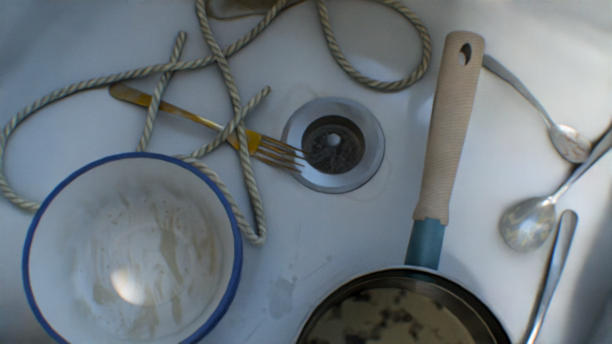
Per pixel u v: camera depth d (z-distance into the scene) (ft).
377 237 1.771
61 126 1.857
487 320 1.486
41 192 1.799
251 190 1.781
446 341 1.674
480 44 1.533
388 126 1.869
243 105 1.885
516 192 1.809
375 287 1.684
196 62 1.887
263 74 1.915
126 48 1.933
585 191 1.810
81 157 1.830
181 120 1.868
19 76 1.892
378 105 1.888
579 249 1.760
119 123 1.862
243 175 1.821
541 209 1.785
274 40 1.949
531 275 1.739
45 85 1.894
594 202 1.800
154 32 1.950
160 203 1.690
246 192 1.806
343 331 1.680
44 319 1.436
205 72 1.914
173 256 1.663
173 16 1.967
